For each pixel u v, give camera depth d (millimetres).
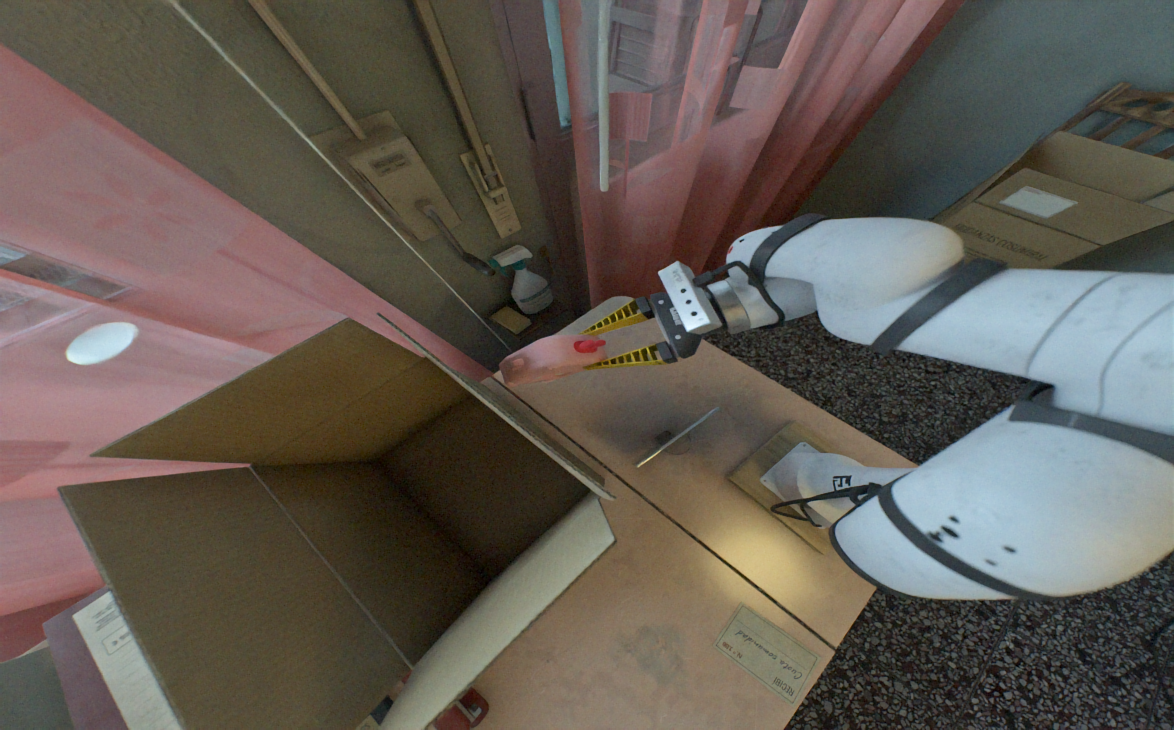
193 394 391
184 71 289
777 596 490
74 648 355
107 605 371
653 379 660
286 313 340
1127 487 143
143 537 257
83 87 264
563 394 644
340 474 478
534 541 508
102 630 361
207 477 333
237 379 302
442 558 463
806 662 454
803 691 441
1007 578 162
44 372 288
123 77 272
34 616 488
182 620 229
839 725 927
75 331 297
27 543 378
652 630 471
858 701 950
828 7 492
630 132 513
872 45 683
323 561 331
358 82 368
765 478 551
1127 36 846
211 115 318
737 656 457
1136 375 142
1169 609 1049
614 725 426
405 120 425
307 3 303
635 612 482
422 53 384
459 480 566
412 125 434
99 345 314
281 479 392
